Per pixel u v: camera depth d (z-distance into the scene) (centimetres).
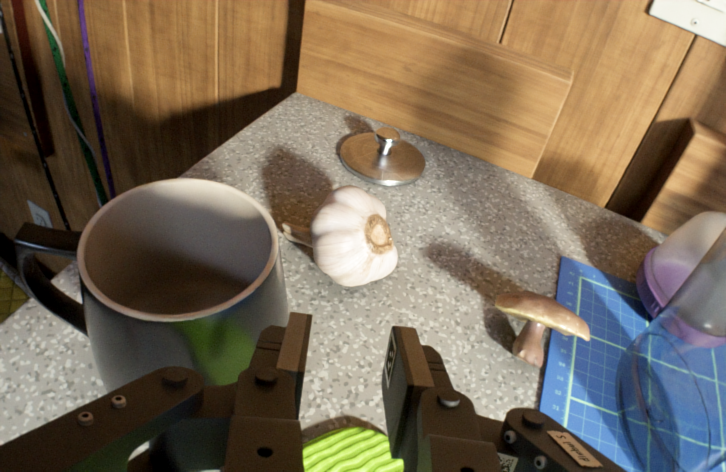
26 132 72.9
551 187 40.7
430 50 38.7
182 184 20.6
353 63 42.1
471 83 38.9
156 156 65.9
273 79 50.8
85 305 16.7
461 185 38.7
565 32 36.8
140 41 55.2
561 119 41.1
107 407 8.2
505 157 41.4
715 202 35.5
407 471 10.8
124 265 21.8
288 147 38.8
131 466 9.3
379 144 37.6
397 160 38.3
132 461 9.5
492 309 29.5
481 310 29.3
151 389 9.1
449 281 30.7
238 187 34.2
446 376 12.8
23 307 23.8
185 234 23.1
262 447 7.5
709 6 30.6
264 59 49.8
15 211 98.2
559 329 24.6
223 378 17.8
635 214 41.6
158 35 53.5
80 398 20.9
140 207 20.4
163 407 8.7
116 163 70.8
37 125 71.0
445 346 26.9
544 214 37.6
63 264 101.0
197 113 58.1
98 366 18.7
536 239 35.2
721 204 35.3
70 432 7.3
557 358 27.1
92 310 16.1
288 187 35.0
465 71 38.5
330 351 25.5
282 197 34.1
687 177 35.5
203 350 16.6
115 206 19.1
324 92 45.0
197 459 9.5
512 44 39.2
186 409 9.1
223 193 21.0
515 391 25.3
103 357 17.4
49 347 22.4
